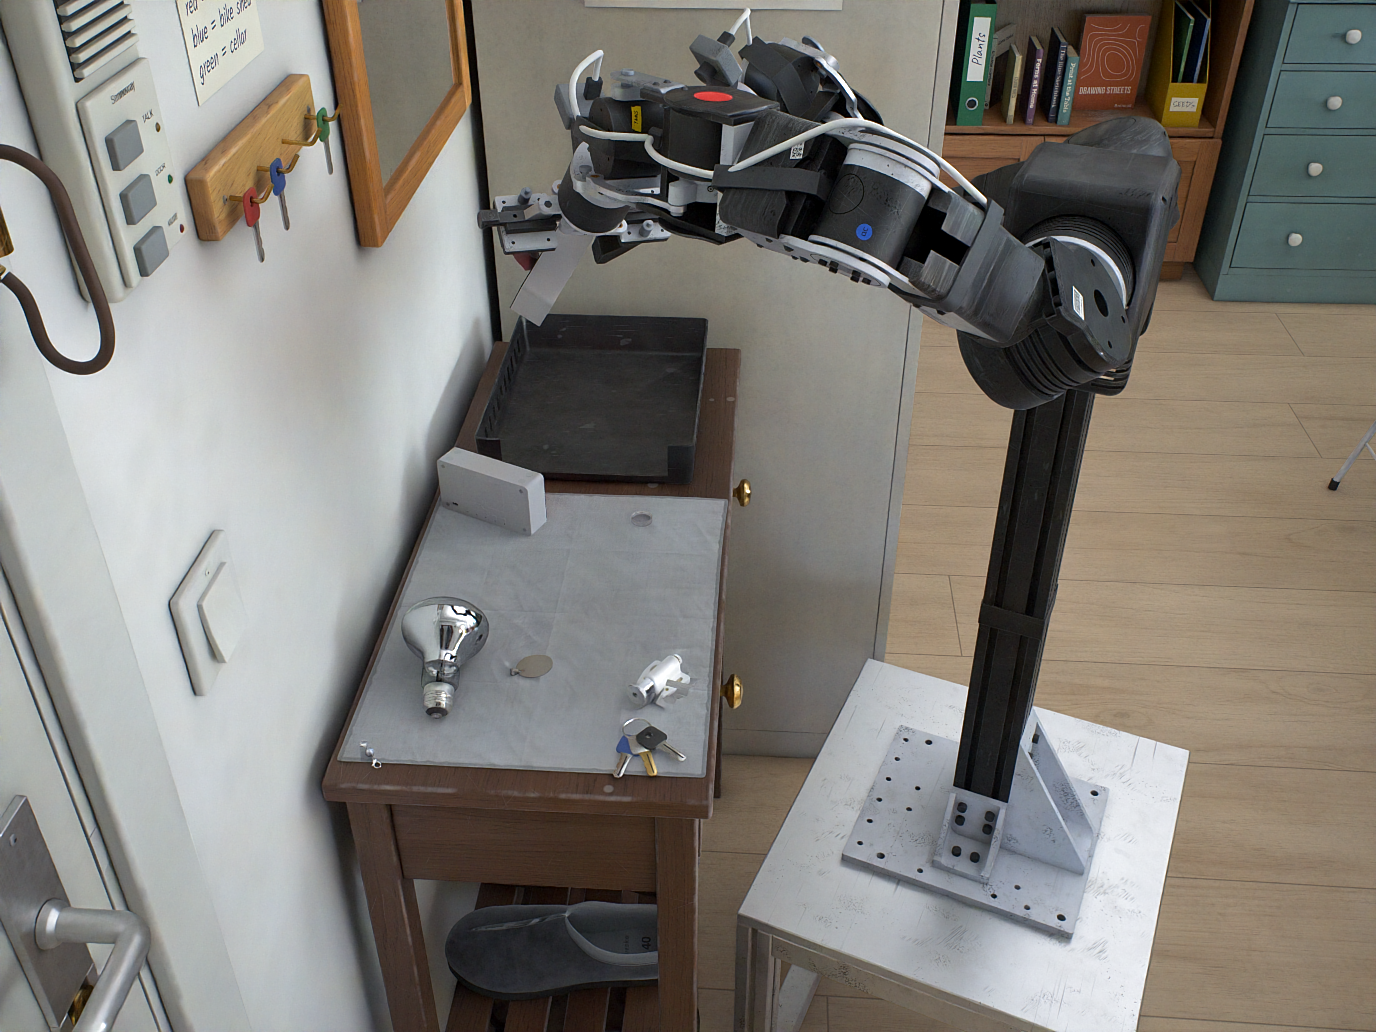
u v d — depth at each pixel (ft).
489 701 3.896
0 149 1.863
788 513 6.381
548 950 4.647
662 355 5.638
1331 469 9.686
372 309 4.134
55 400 2.304
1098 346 3.037
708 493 4.796
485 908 4.869
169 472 2.755
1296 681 7.817
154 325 2.665
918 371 10.931
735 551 6.534
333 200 3.729
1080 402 3.724
